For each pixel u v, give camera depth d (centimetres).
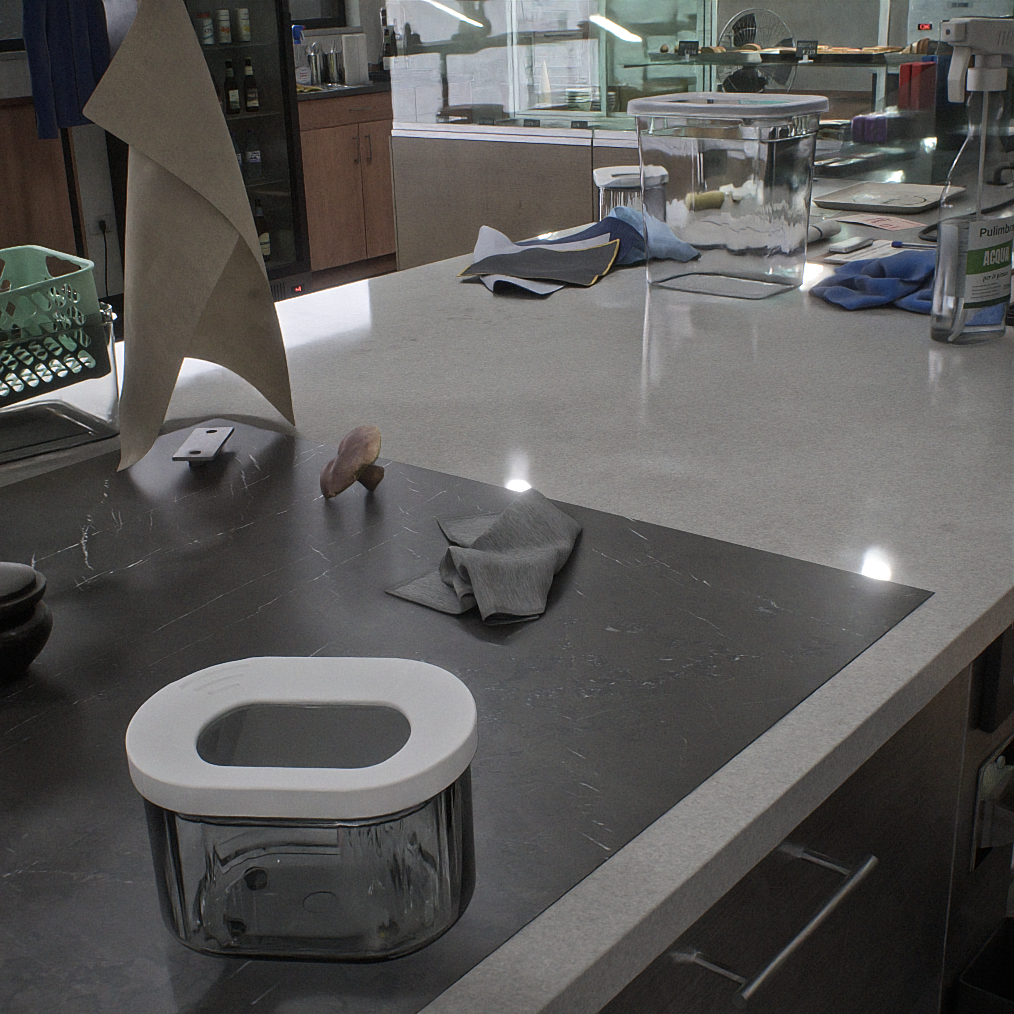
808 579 80.4
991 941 98.2
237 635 76.3
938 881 88.2
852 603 77.1
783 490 94.5
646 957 53.0
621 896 53.4
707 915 63.3
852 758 65.0
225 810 45.9
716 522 89.5
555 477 98.7
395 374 126.5
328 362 131.5
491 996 48.4
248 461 104.4
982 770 89.7
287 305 156.0
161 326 99.9
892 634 73.5
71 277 105.4
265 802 45.7
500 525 84.8
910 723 78.6
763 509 91.3
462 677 70.7
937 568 81.3
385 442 107.8
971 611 75.7
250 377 115.5
